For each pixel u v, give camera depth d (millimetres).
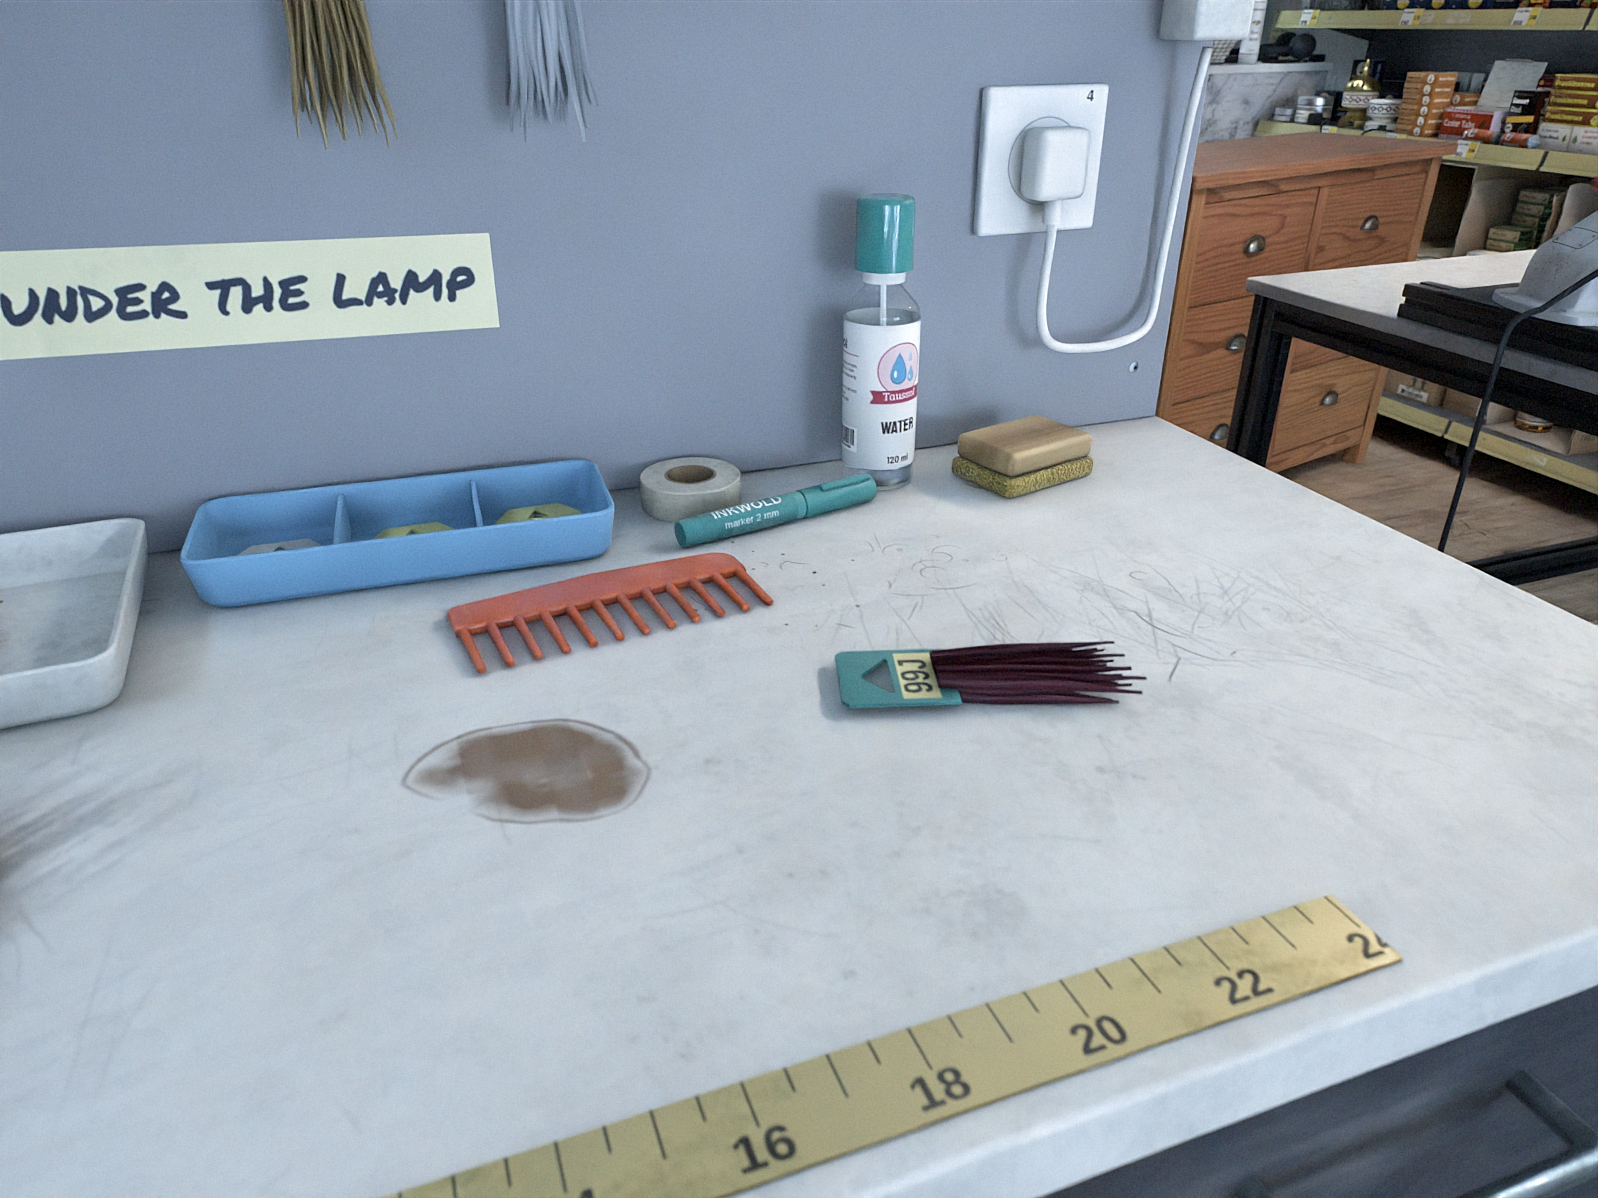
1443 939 356
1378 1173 428
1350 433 3022
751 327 673
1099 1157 311
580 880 380
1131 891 375
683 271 643
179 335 566
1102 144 703
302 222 564
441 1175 284
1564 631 532
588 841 398
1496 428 2955
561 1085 308
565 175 598
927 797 420
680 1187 279
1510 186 2993
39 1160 289
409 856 391
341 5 509
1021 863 387
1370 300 1472
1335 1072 338
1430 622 540
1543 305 1175
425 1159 288
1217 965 344
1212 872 383
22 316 539
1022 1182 302
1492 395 1288
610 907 369
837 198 657
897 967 345
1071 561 601
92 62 507
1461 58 3297
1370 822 407
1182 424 2566
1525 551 2080
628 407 667
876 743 451
